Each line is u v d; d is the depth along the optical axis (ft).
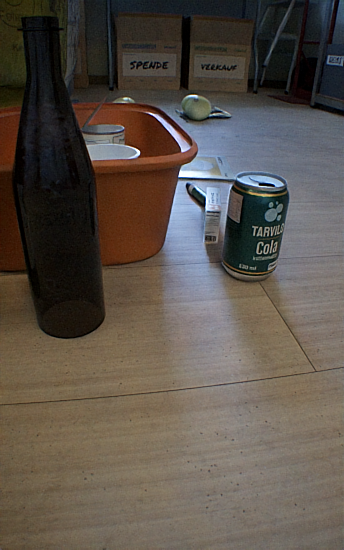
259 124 4.432
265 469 0.787
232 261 1.398
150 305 1.288
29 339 1.118
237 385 0.996
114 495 0.728
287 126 4.435
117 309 1.263
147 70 7.441
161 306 1.285
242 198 1.265
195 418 0.902
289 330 1.196
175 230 1.794
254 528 0.677
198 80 7.726
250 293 1.368
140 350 1.100
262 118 4.858
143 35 7.055
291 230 1.845
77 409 0.910
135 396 0.954
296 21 8.845
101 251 1.421
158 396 0.957
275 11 8.404
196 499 0.727
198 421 0.895
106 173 1.206
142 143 2.287
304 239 1.765
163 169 1.269
